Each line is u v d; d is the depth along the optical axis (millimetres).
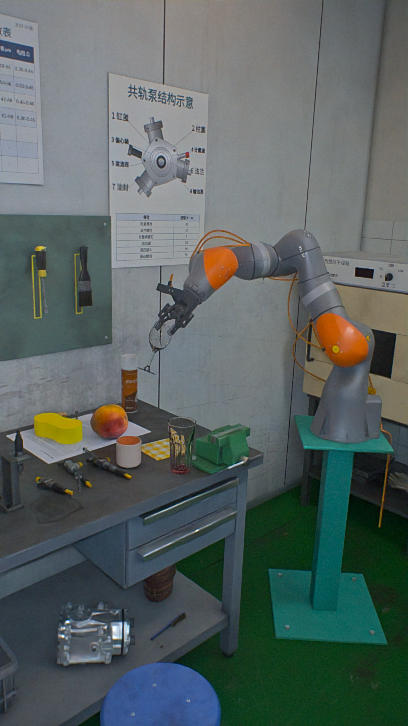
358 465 3250
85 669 1842
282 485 3414
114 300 2293
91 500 1607
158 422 2198
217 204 2565
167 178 2337
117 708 1409
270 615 2401
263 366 3044
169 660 1928
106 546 1760
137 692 1457
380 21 3098
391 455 3504
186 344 2620
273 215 2840
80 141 2044
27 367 2092
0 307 1954
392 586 2616
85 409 2310
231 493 1949
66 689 1764
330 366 2938
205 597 2224
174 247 2441
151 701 1433
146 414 2277
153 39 2159
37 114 1911
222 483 1866
